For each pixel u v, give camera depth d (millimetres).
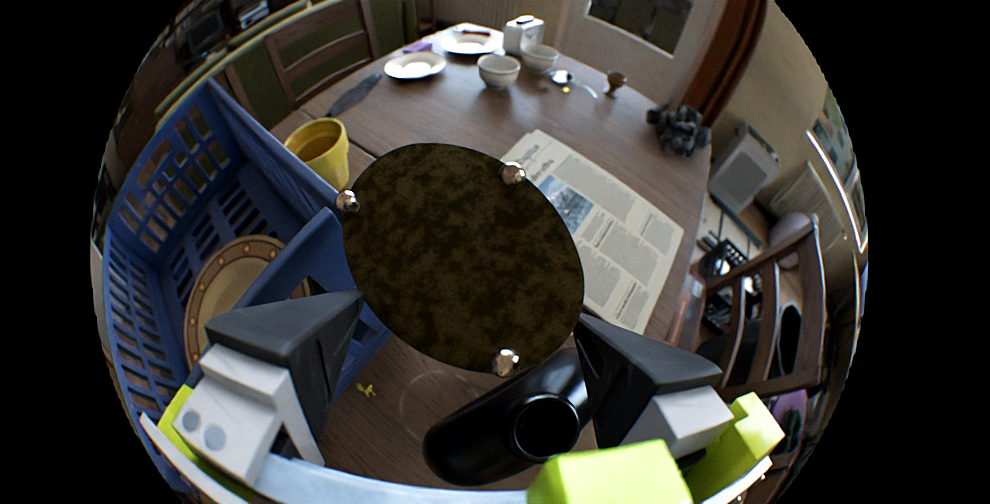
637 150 528
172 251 352
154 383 151
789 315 627
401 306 101
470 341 96
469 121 526
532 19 608
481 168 114
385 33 1623
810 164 865
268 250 325
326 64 1441
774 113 976
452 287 101
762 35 628
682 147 557
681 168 521
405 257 106
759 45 718
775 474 127
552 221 105
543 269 100
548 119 544
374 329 290
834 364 689
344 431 288
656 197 474
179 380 220
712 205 1456
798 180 1016
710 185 1491
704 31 993
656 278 388
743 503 151
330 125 394
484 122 526
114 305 118
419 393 319
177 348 268
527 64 601
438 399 317
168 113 678
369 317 264
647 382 58
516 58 664
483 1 1805
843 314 859
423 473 274
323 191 154
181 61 1370
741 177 1301
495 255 103
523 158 472
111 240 149
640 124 574
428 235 108
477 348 95
